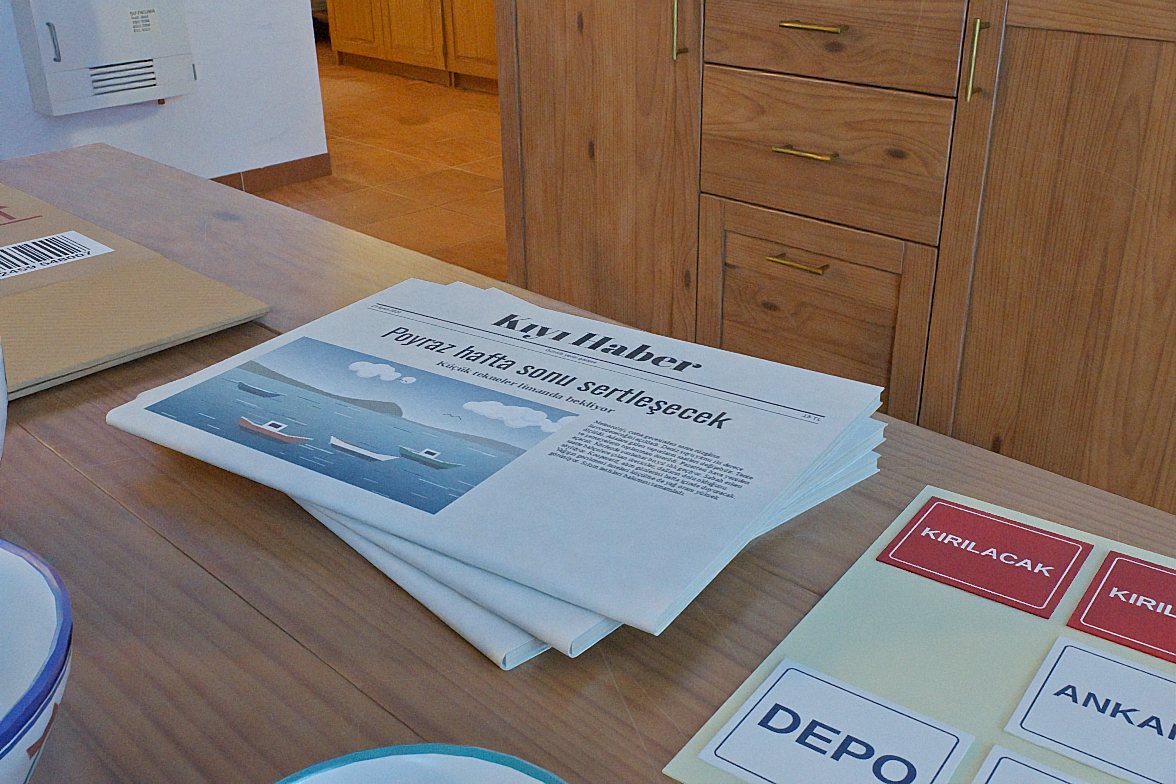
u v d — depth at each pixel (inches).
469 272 30.00
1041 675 15.18
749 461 18.77
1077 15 58.13
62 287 28.06
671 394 21.07
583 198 88.01
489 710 14.89
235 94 140.62
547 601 15.94
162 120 135.05
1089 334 63.28
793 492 18.43
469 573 16.58
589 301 91.27
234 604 17.06
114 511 19.50
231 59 138.94
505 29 87.73
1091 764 13.73
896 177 68.25
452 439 19.62
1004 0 60.46
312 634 16.38
